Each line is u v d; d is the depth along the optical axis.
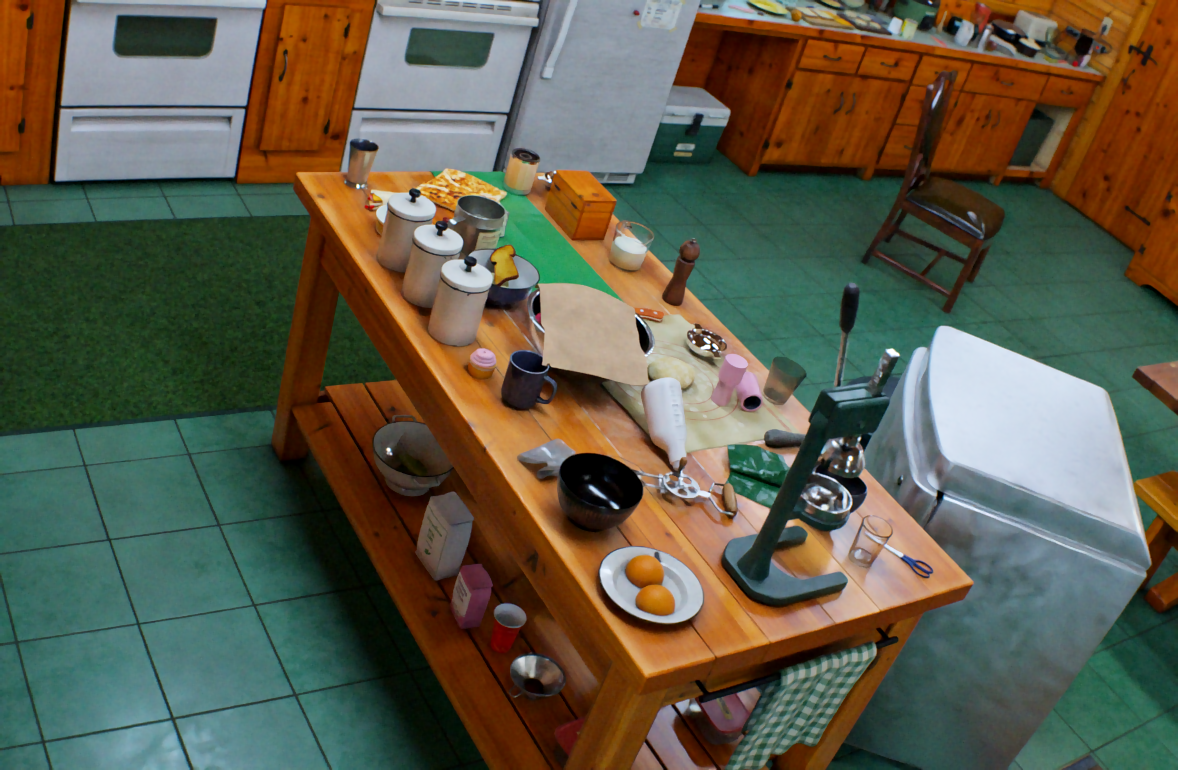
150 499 3.336
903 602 2.420
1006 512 2.820
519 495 2.367
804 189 6.690
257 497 3.475
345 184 3.230
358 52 4.874
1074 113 7.794
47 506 3.190
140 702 2.768
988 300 6.174
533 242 3.247
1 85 4.192
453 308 2.675
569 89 5.430
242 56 4.628
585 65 5.391
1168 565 4.555
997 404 3.088
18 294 3.916
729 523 2.479
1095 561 2.809
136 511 3.281
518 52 5.269
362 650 3.118
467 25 5.057
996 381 3.196
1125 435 5.375
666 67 5.625
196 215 4.667
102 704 2.728
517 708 2.824
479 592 2.918
